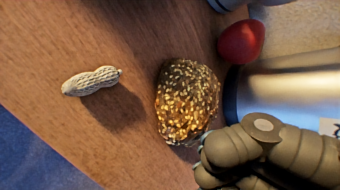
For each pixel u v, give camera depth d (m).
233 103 0.208
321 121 0.131
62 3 0.085
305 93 0.140
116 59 0.110
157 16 0.135
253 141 0.058
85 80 0.082
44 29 0.080
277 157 0.054
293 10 0.254
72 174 0.794
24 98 0.076
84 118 0.097
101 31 0.102
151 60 0.133
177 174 0.163
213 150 0.061
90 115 0.100
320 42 0.253
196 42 0.177
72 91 0.079
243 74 0.208
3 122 0.602
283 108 0.157
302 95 0.142
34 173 0.680
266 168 0.070
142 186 0.131
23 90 0.076
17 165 0.636
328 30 0.235
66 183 0.775
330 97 0.124
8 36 0.070
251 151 0.058
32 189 0.675
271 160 0.057
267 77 0.176
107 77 0.091
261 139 0.056
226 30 0.184
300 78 0.147
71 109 0.092
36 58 0.079
